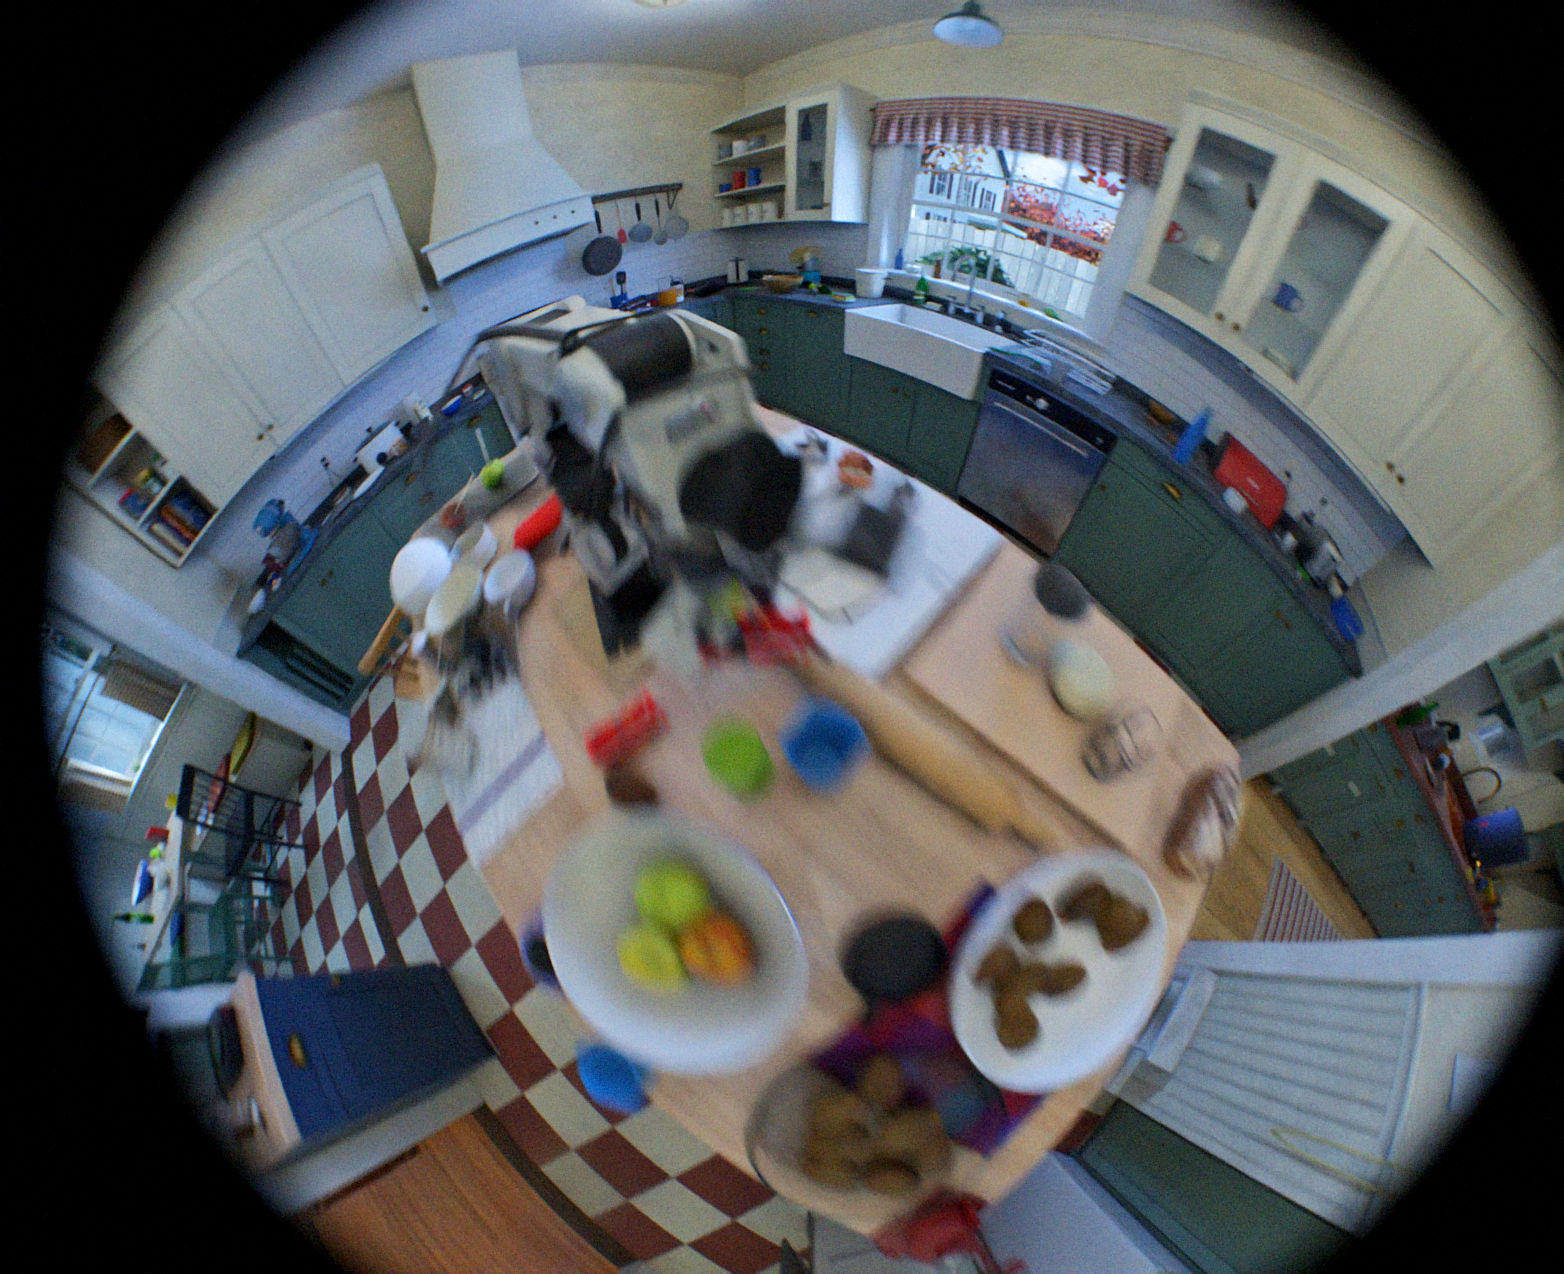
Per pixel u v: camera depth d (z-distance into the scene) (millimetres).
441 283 653
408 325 650
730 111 848
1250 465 850
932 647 494
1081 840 386
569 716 442
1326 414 434
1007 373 1266
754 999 267
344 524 784
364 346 519
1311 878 842
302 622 715
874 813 409
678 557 228
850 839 394
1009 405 1371
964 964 276
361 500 823
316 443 607
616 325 162
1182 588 1252
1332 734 668
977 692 466
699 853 339
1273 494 808
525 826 361
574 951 247
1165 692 472
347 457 828
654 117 678
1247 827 1107
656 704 423
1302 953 311
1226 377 825
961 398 1524
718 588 271
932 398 1637
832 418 2170
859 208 1282
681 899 290
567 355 137
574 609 513
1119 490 1262
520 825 360
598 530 378
